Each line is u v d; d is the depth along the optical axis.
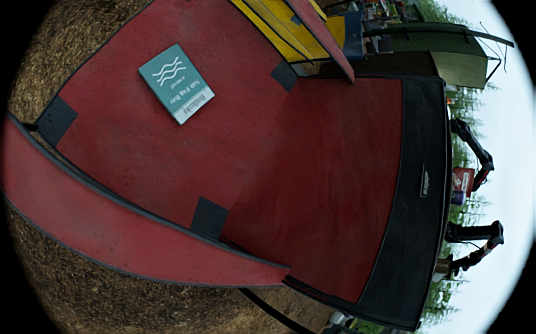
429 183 0.292
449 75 0.627
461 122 0.438
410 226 0.278
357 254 0.307
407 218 0.292
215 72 0.462
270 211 0.453
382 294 0.220
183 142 0.420
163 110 0.386
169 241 0.187
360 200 0.383
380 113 0.432
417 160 0.334
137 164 0.322
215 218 0.449
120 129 0.296
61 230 0.077
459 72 0.546
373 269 0.266
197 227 0.404
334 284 0.278
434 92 0.323
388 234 0.297
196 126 0.446
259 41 0.488
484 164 0.392
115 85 0.273
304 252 0.359
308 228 0.397
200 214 0.418
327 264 0.319
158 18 0.292
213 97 0.472
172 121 0.404
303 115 0.557
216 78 0.468
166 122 0.393
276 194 0.479
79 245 0.095
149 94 0.354
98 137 0.245
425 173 0.307
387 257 0.267
